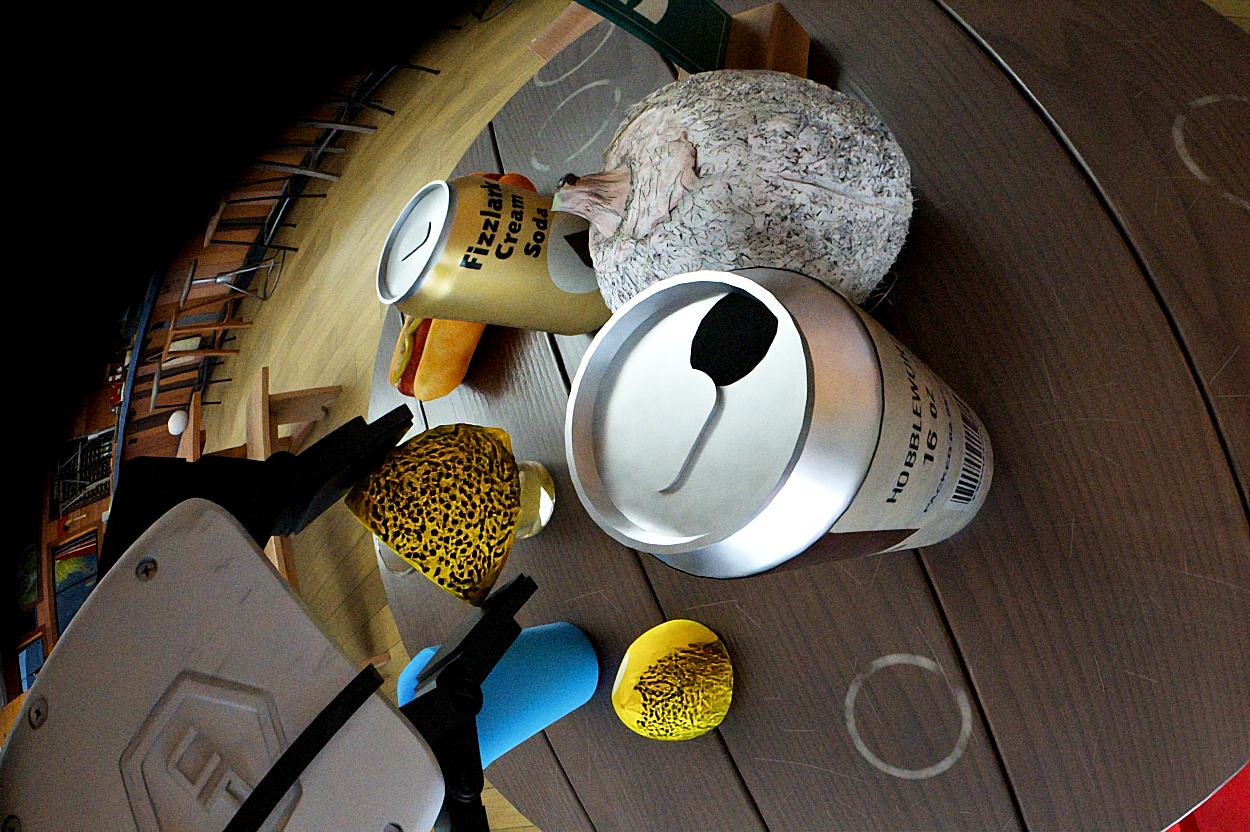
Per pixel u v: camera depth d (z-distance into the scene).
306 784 0.074
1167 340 0.164
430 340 0.184
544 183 0.162
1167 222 0.137
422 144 0.679
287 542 1.353
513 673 0.236
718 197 0.096
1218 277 0.144
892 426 0.093
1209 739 0.232
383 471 0.098
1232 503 0.187
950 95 0.122
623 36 0.096
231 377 1.414
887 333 0.095
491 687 0.223
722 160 0.087
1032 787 0.264
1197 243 0.139
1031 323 0.175
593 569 0.272
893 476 0.105
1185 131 0.109
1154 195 0.132
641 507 0.095
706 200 0.096
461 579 0.125
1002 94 0.118
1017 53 0.101
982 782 0.270
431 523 0.110
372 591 1.750
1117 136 0.119
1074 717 0.245
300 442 1.485
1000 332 0.180
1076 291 0.164
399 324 0.218
